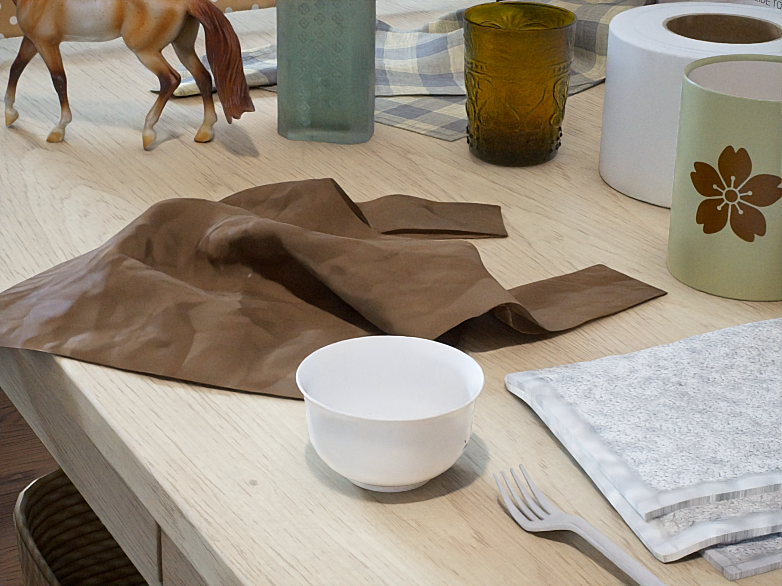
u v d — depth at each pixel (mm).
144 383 896
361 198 1152
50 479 1537
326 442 782
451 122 1301
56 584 1379
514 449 838
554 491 802
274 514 779
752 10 1207
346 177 1189
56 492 1544
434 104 1342
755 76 1048
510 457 831
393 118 1308
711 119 979
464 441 792
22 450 2343
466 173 1201
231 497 792
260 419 862
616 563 730
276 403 878
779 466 796
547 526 759
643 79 1125
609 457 803
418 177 1192
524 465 824
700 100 983
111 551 1599
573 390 863
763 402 855
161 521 814
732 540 755
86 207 1128
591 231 1105
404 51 1445
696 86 984
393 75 1396
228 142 1253
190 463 820
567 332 963
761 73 1047
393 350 836
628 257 1066
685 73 1005
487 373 914
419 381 837
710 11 1200
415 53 1437
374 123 1300
